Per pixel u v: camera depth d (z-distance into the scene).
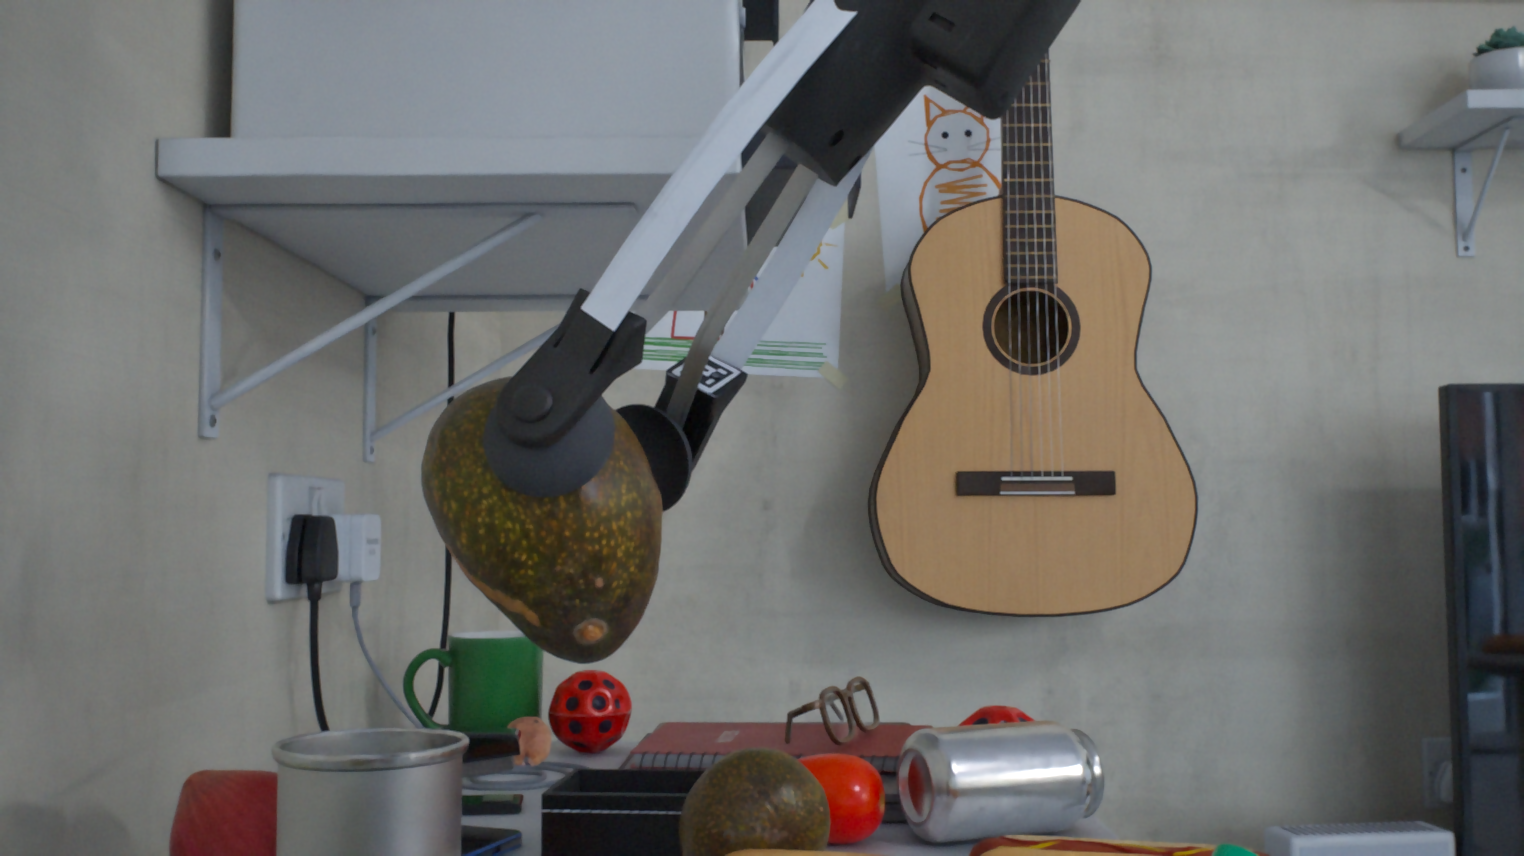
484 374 1.187
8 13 0.628
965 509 1.617
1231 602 1.760
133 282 0.751
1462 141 1.763
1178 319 1.785
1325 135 1.801
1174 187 1.797
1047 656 1.756
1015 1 0.423
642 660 1.757
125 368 0.741
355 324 0.847
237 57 0.837
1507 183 1.796
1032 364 1.727
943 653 1.757
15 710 0.631
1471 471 1.546
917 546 1.612
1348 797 1.743
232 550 0.888
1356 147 1.800
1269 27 1.811
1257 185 1.797
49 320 0.663
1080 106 1.805
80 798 0.691
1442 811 1.742
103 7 0.718
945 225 1.655
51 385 0.664
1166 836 1.741
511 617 0.459
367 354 1.180
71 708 0.682
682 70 0.835
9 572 0.627
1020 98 1.665
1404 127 1.802
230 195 0.820
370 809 0.525
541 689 1.183
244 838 0.631
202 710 0.840
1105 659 1.756
